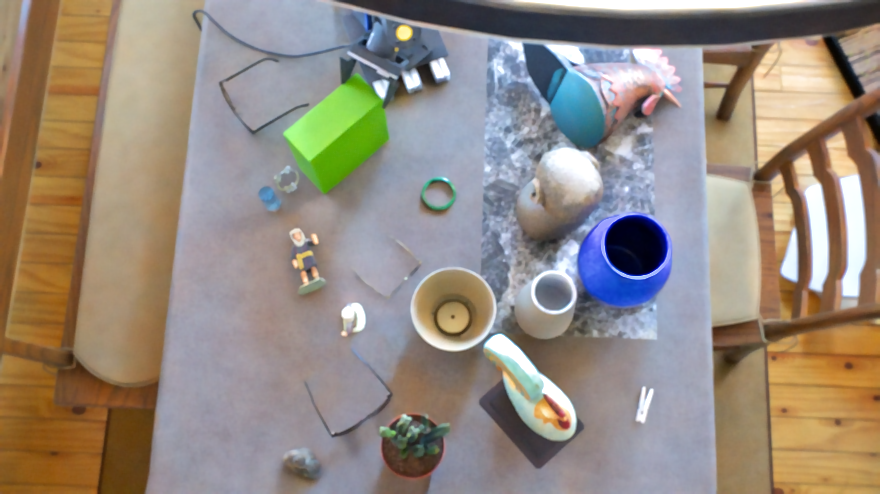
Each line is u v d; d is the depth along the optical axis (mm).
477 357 1841
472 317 1858
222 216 1921
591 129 1862
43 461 2537
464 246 1900
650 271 1843
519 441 1796
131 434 2547
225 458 1794
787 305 2631
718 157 2740
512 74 1998
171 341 1847
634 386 1823
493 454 1792
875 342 2601
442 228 1911
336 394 1824
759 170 2207
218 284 1884
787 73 2816
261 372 1837
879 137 2733
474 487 1775
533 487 1774
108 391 2127
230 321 1864
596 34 476
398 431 1712
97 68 2843
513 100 1982
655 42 482
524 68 2001
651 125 1964
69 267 2679
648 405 1803
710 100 2788
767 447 2522
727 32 472
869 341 2602
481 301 1832
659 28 467
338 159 1821
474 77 1998
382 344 1849
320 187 1877
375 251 1899
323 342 1851
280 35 2028
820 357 2592
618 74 1856
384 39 1656
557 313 1660
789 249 2629
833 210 1935
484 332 1789
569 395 1820
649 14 456
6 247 1878
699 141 1946
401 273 1887
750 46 2338
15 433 2558
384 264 1892
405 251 1899
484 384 1827
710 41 482
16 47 1934
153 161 2230
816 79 2810
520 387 1564
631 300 1701
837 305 1878
